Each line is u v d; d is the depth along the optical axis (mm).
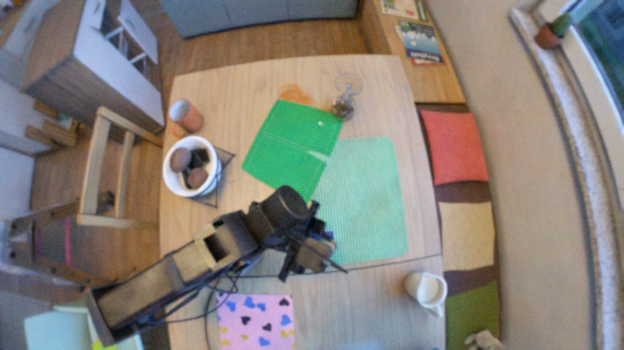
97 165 595
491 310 818
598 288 388
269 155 678
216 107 719
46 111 1333
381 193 651
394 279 598
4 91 958
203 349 544
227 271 442
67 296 1194
